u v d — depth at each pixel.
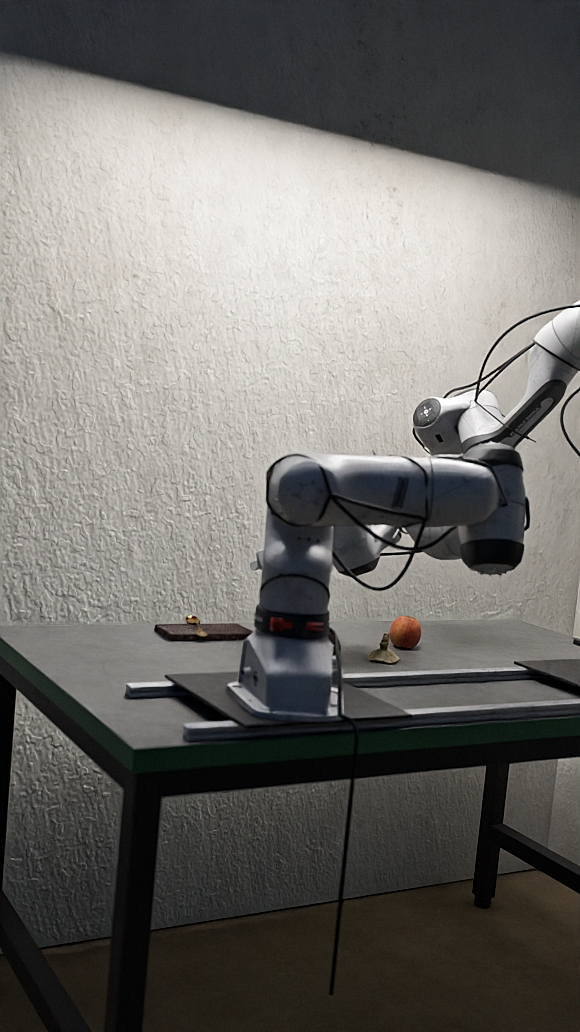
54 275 2.270
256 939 2.585
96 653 2.041
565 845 3.106
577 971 2.574
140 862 1.538
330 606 2.702
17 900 2.402
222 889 2.653
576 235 2.934
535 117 2.819
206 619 2.540
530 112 2.809
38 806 2.398
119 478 2.394
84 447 2.347
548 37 2.807
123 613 2.438
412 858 2.928
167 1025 2.192
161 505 2.450
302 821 2.741
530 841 2.750
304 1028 2.227
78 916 2.477
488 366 2.846
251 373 2.518
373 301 2.652
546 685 2.122
